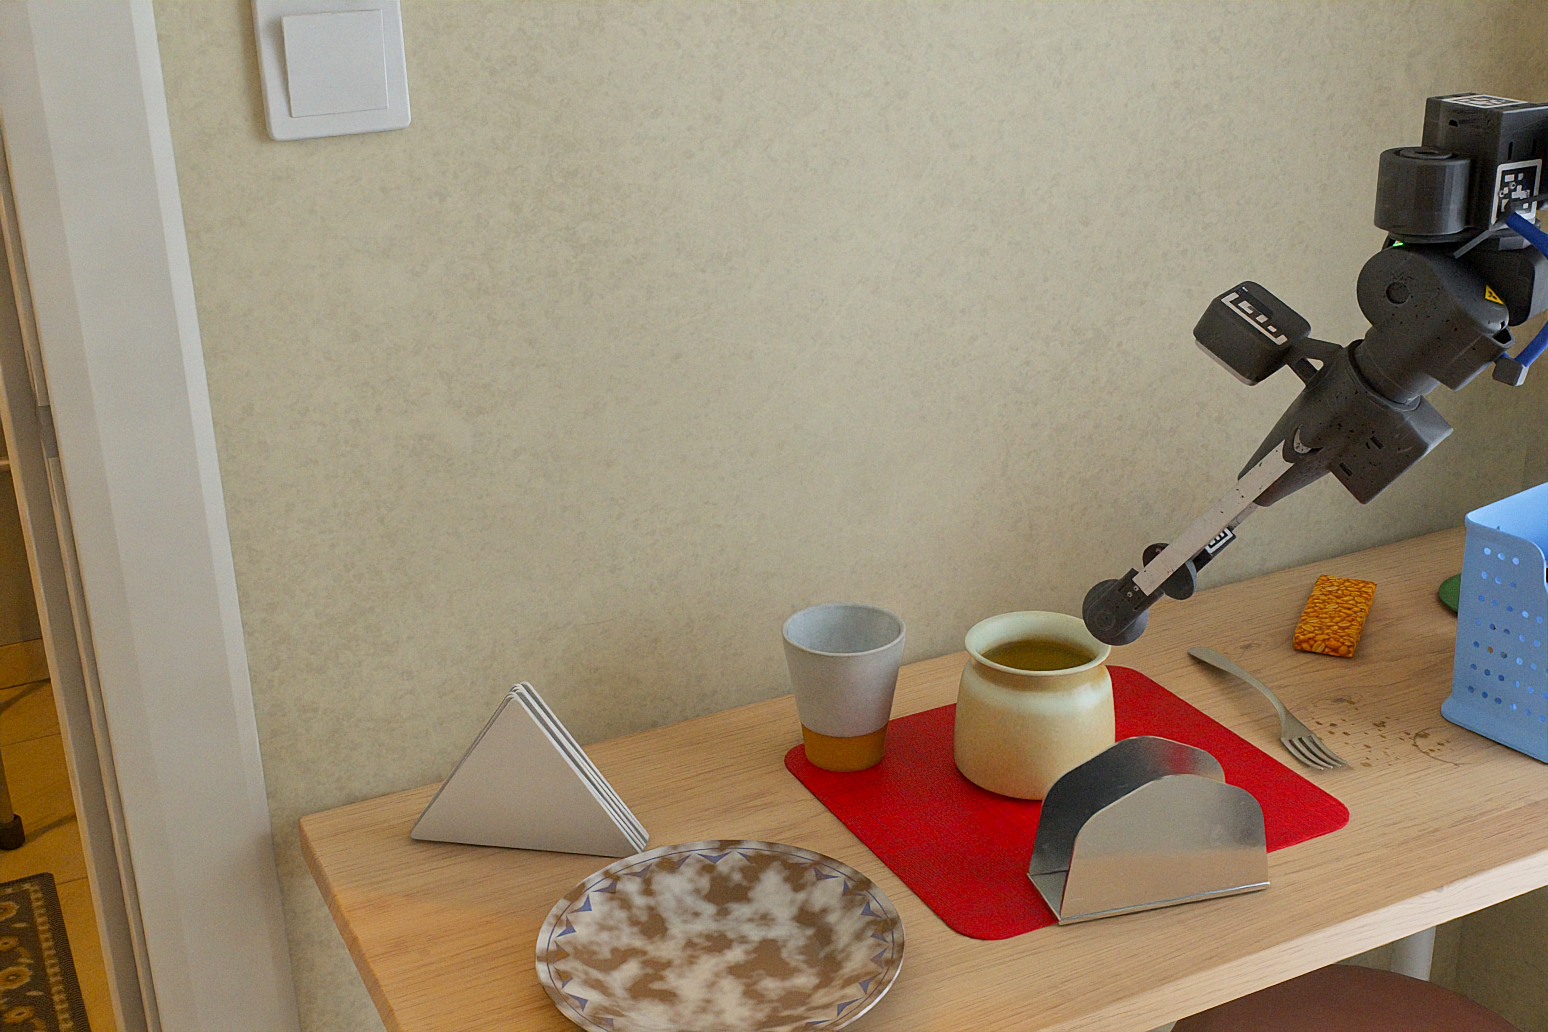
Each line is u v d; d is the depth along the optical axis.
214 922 1.165
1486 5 1.411
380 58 1.040
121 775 1.111
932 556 1.344
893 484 1.308
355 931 1.042
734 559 1.268
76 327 1.012
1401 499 1.546
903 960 0.970
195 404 1.055
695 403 1.215
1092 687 1.141
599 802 1.095
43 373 1.025
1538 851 1.089
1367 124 1.396
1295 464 0.983
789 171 1.191
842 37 1.177
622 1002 0.963
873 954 0.982
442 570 1.172
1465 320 0.908
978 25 1.218
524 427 1.166
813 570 1.301
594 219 1.141
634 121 1.132
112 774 1.118
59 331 1.010
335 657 1.159
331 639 1.154
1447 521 1.580
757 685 1.311
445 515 1.161
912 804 1.154
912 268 1.256
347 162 1.062
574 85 1.108
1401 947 1.628
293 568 1.127
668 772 1.202
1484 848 1.094
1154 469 1.413
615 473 1.205
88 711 1.144
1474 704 1.223
